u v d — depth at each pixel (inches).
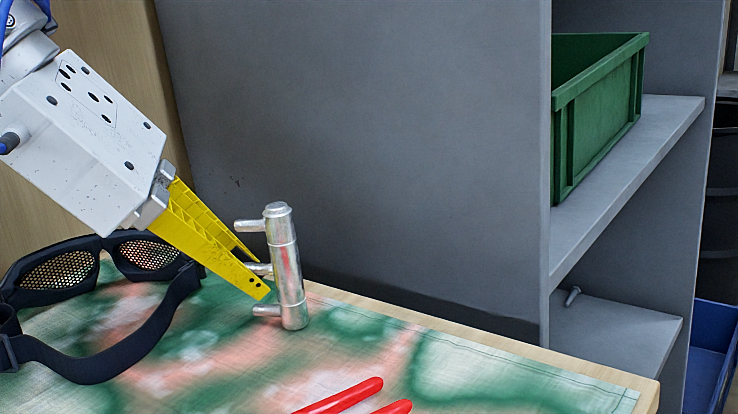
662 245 43.70
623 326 44.26
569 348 42.55
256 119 23.44
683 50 38.56
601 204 25.30
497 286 19.66
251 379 15.93
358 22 19.16
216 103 24.46
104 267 22.97
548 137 17.29
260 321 18.45
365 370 15.80
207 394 15.55
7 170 21.26
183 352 17.36
